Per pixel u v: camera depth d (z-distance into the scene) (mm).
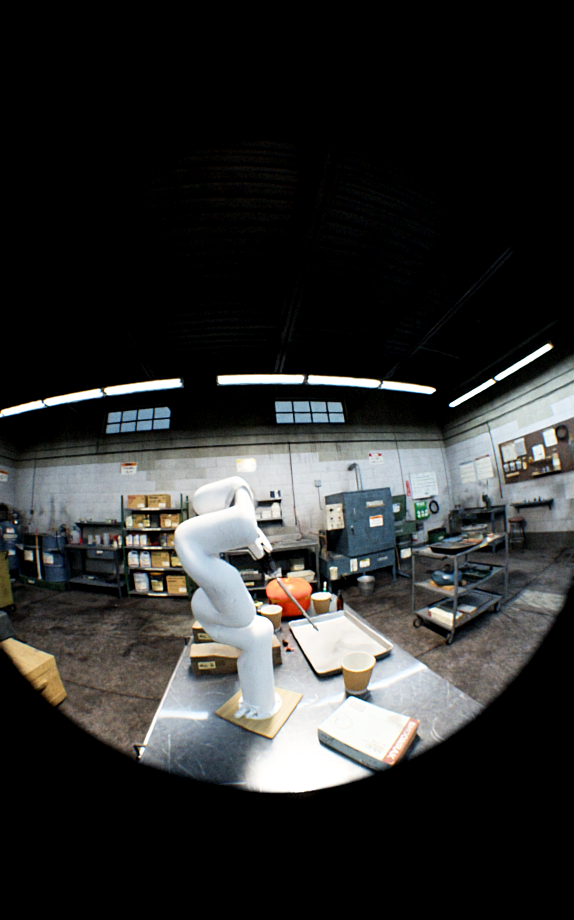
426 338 2452
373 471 4701
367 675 460
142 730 742
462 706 271
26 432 3876
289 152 864
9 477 3422
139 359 2582
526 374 2596
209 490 534
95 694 935
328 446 4686
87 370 3373
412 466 4860
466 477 4432
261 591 3779
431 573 3229
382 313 2734
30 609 1872
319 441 4623
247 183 1135
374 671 542
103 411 4258
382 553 3428
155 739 285
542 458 2457
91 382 3706
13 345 2087
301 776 208
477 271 1727
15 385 2941
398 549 3852
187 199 1202
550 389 2156
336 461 4642
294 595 1051
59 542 3164
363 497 3531
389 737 247
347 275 2211
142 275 1948
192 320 2818
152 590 3446
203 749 282
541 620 964
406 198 1146
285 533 4234
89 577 3253
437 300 2381
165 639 2019
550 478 2306
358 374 4478
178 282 2178
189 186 1081
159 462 4212
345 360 4064
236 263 2021
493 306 2205
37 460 3811
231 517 437
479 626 1388
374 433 4892
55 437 3984
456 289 2100
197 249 1789
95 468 4005
